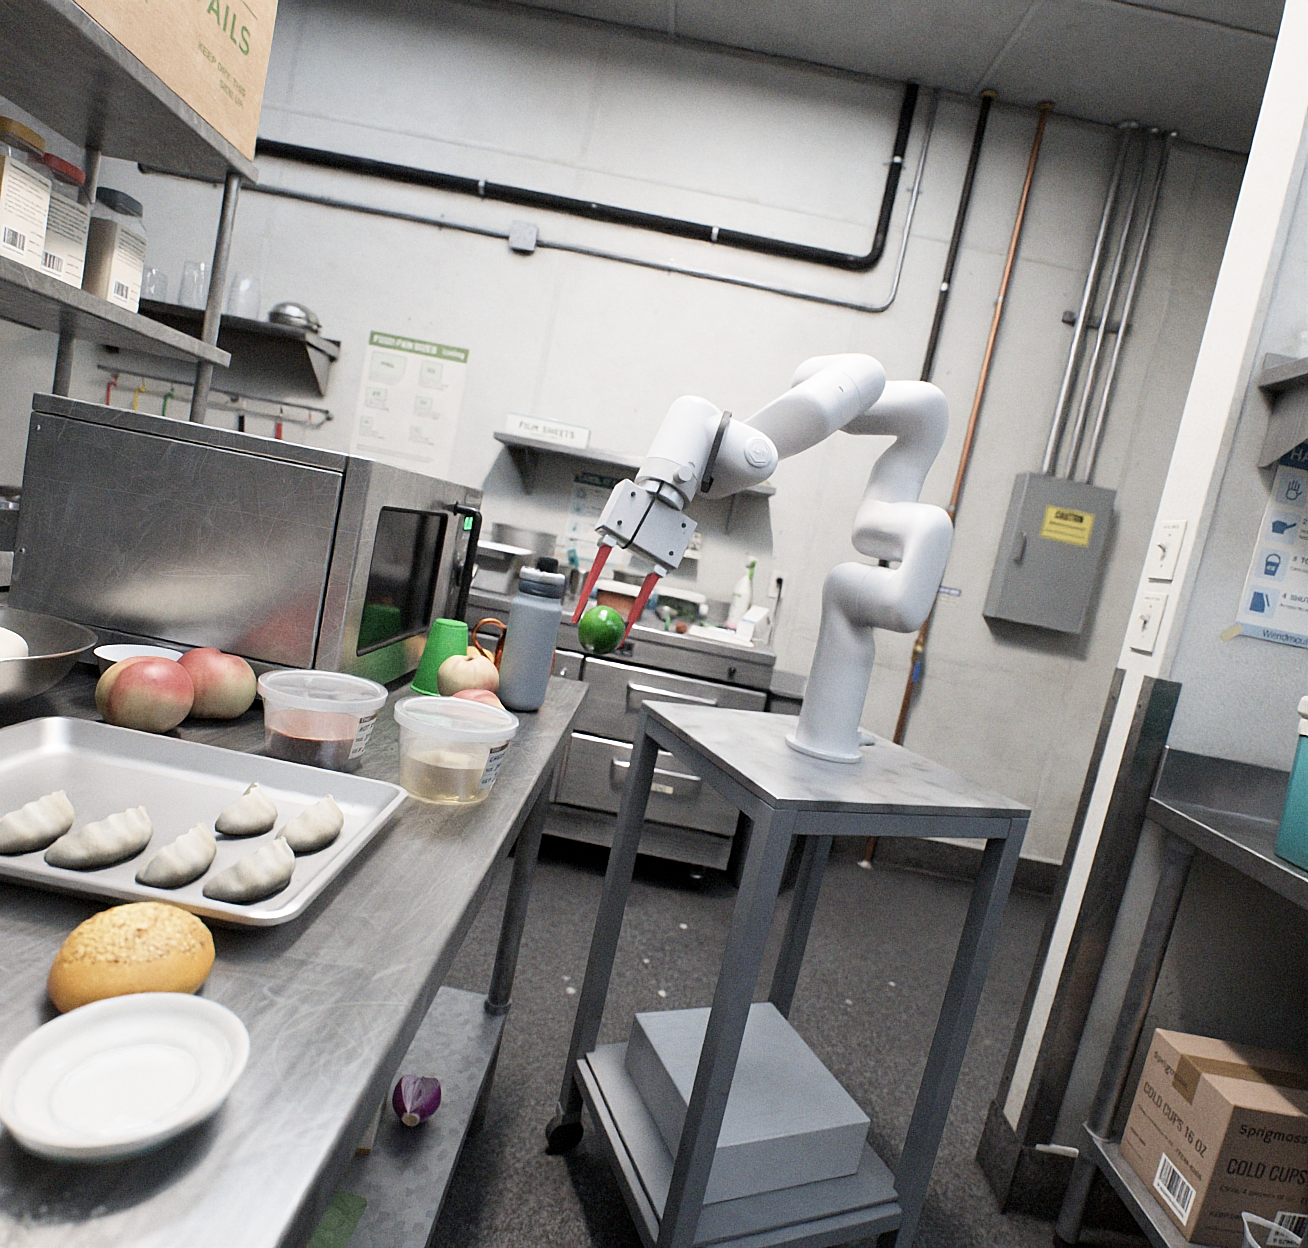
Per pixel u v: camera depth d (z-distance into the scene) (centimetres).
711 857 259.8
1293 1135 116.1
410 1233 94.2
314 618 84.3
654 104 300.9
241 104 129.5
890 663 320.1
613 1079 134.4
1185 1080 125.5
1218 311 141.4
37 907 43.7
